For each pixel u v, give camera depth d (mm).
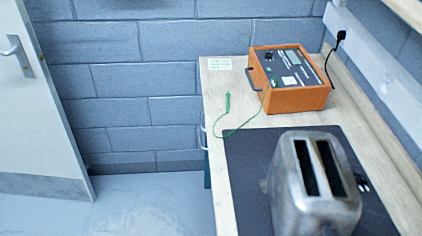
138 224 1804
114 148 1899
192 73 1581
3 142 1596
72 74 1534
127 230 1776
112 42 1436
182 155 1986
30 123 1481
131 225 1799
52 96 1356
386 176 962
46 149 1598
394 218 858
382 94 983
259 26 1437
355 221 667
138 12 1352
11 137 1563
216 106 1193
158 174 2067
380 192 919
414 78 921
